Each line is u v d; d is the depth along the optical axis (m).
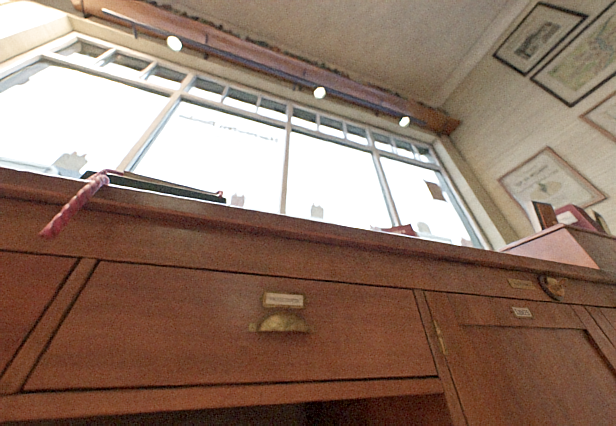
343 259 0.382
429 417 0.320
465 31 2.458
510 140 2.113
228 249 0.326
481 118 2.440
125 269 0.270
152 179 0.547
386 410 0.402
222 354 0.251
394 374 0.297
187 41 1.835
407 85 2.930
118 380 0.213
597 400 0.387
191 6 2.260
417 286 0.399
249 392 0.239
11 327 0.211
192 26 1.881
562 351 0.428
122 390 0.211
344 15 2.332
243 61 1.961
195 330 0.256
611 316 0.535
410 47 2.577
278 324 0.270
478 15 2.345
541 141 1.876
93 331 0.228
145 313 0.251
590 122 1.598
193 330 0.255
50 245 0.260
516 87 2.147
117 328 0.235
